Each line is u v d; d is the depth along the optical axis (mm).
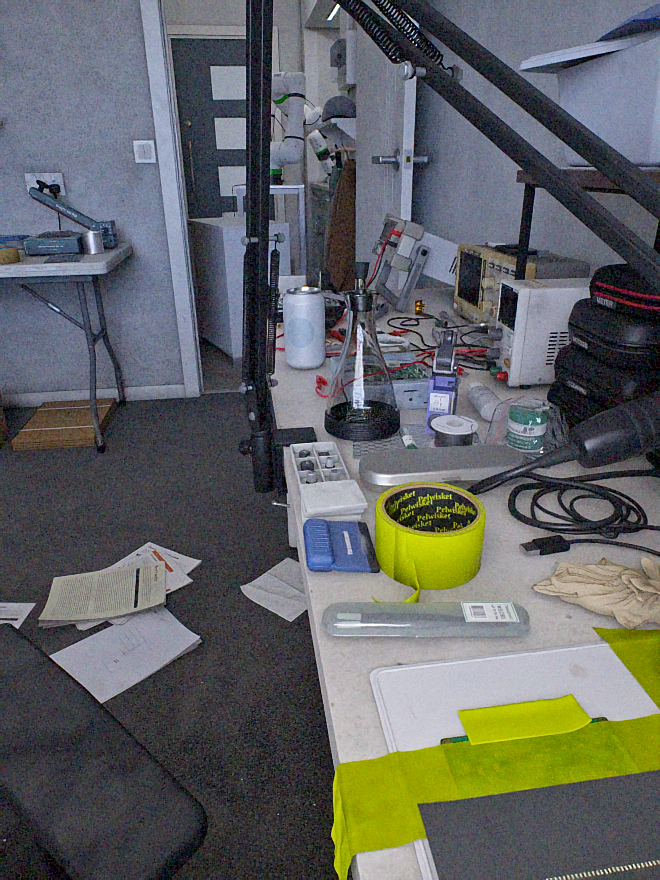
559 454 464
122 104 2459
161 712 1257
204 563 1729
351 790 315
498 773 319
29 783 404
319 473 629
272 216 5830
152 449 2437
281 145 3825
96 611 1529
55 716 454
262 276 614
